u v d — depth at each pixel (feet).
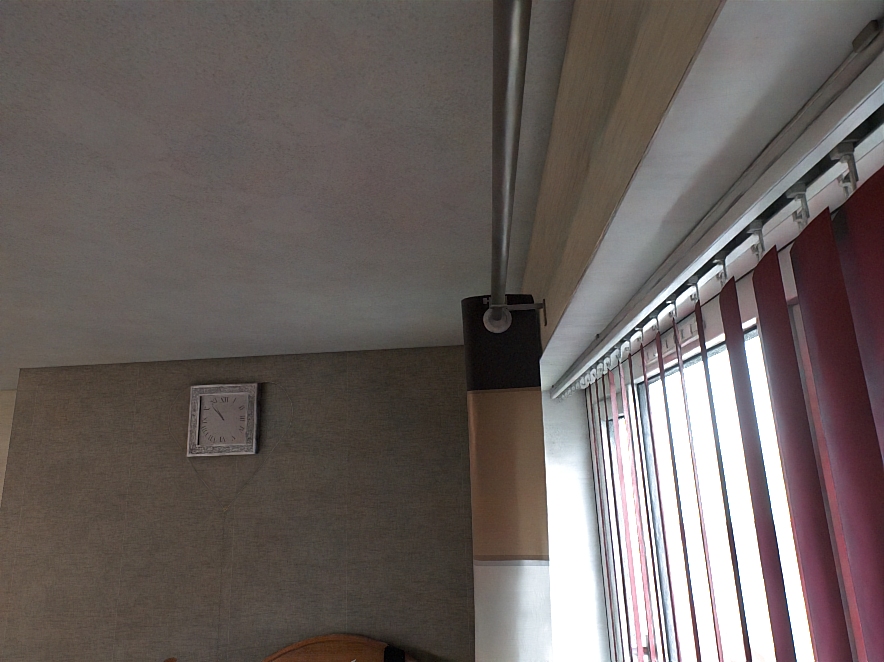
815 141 1.123
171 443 8.502
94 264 4.588
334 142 2.961
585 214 2.105
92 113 2.648
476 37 2.256
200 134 2.846
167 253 4.410
